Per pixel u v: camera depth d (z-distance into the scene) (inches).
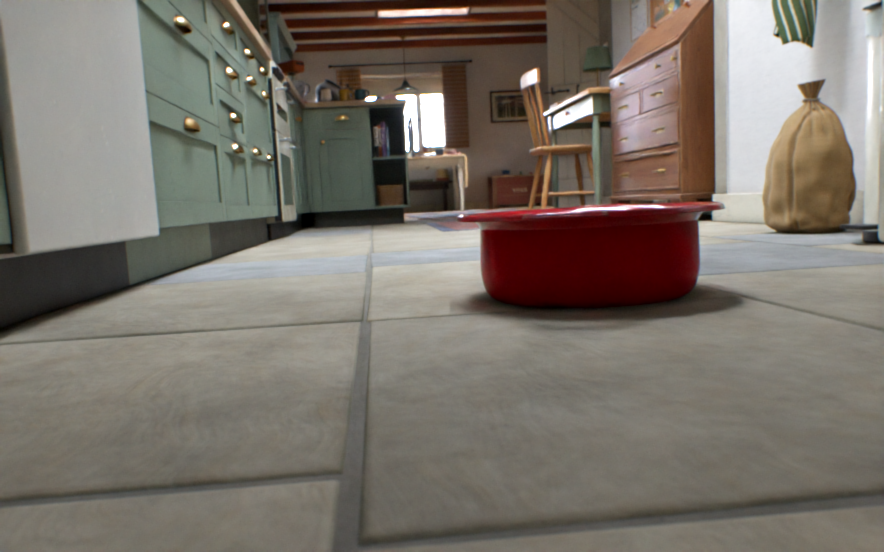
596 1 228.64
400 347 28.97
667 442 16.46
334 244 113.39
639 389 20.98
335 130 206.23
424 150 424.23
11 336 37.32
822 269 47.22
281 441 18.06
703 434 16.86
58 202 41.63
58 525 13.76
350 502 14.42
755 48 106.25
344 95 207.23
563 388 21.52
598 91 160.25
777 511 13.01
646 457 15.60
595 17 229.40
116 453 17.82
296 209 176.17
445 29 375.65
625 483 14.27
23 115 38.07
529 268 36.81
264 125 131.95
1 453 18.30
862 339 25.95
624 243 35.30
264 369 26.38
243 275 66.29
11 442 19.18
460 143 420.23
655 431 17.25
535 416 18.93
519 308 37.56
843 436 16.24
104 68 50.29
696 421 17.83
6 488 15.85
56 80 42.39
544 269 36.31
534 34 404.20
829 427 16.88
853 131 85.86
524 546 11.99
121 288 60.16
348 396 22.15
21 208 37.47
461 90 418.42
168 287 58.67
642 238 35.45
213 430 19.29
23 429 20.33
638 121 140.75
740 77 111.02
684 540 11.90
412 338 30.77
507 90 422.90
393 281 54.01
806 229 79.84
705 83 121.53
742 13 109.24
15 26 37.80
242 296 49.59
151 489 15.67
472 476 15.05
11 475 16.66
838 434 16.38
